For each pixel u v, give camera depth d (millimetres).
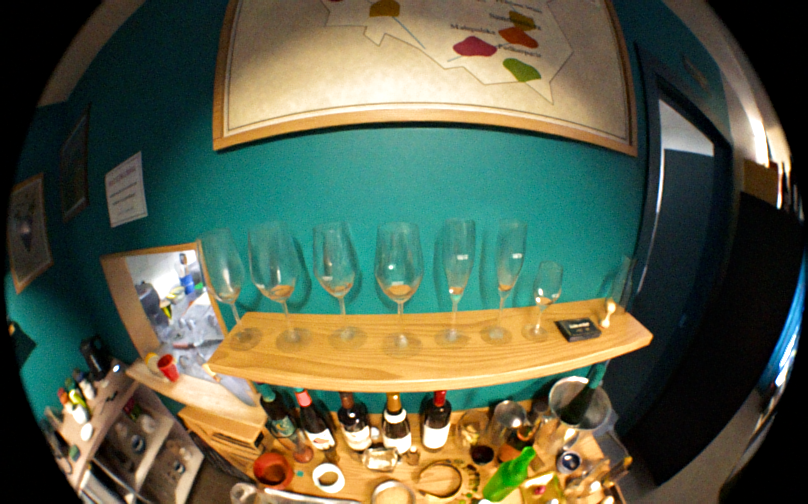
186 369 696
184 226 458
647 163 404
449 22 313
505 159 428
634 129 362
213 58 310
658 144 373
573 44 308
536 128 384
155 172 397
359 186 446
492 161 430
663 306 1025
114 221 427
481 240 489
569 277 526
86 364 474
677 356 770
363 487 503
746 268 332
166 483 594
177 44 263
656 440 745
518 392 681
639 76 314
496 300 543
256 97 359
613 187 440
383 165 432
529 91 365
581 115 375
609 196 449
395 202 459
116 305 547
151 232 457
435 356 419
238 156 410
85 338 522
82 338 495
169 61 280
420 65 353
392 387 372
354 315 544
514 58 339
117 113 293
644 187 434
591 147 409
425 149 422
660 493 427
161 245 473
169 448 816
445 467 563
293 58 334
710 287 586
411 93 374
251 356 400
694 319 684
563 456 501
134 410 706
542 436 560
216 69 310
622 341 382
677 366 782
